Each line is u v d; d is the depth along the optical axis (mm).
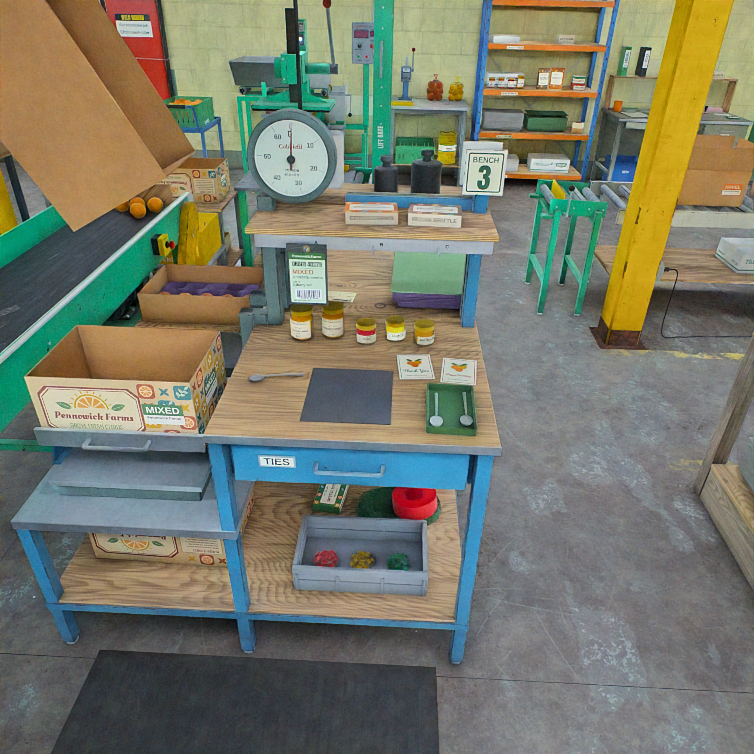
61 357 1683
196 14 6188
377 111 3355
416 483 1478
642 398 3120
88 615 1981
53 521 1607
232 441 1413
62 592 1802
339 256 2379
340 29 6202
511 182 6717
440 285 1995
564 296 4171
